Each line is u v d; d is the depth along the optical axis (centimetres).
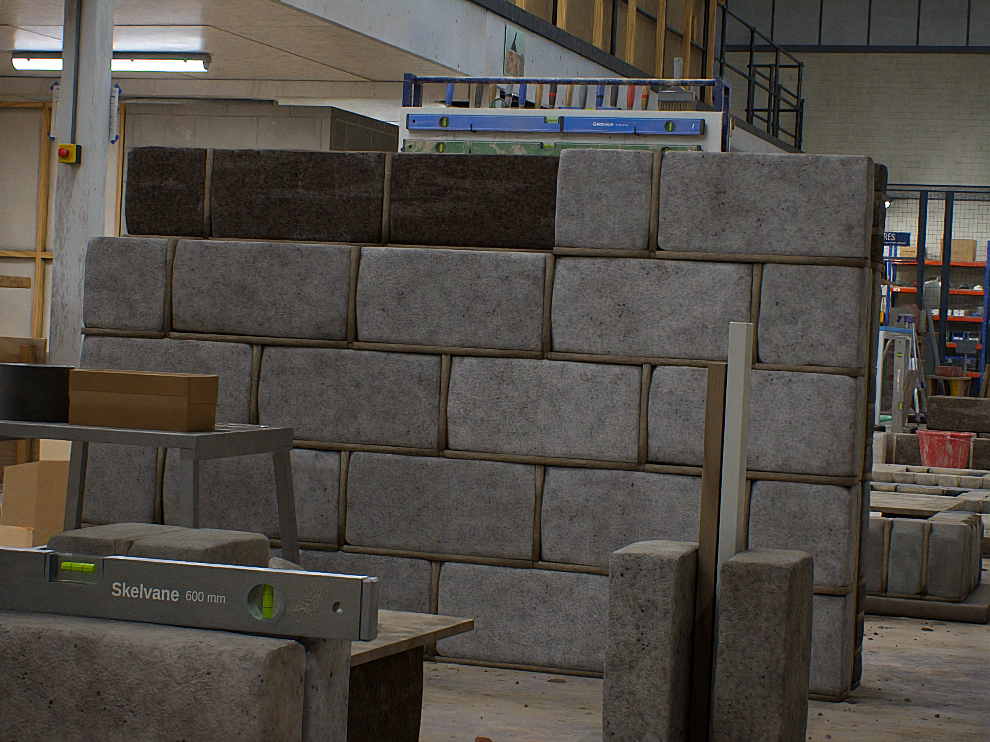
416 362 471.0
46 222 1457.1
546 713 413.9
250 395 483.6
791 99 2683.1
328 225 496.7
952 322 2622.1
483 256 466.1
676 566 302.2
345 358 476.3
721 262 450.4
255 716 197.7
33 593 214.8
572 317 459.9
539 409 462.2
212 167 506.1
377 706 346.3
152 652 200.8
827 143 2669.2
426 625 359.8
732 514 311.5
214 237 506.0
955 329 2621.0
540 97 863.8
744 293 448.3
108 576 212.7
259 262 482.7
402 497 472.1
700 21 1885.5
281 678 201.0
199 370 487.4
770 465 446.5
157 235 510.5
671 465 454.1
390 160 492.2
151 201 511.0
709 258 450.6
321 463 478.0
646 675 302.9
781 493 445.9
